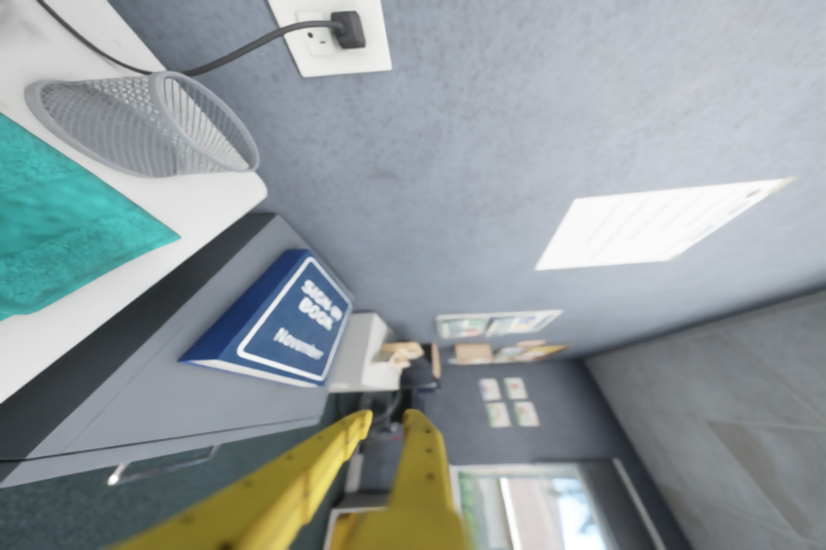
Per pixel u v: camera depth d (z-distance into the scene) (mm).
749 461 1196
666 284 808
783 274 767
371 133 317
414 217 467
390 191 407
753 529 1205
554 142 337
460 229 505
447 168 370
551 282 762
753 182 416
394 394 1892
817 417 959
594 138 334
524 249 583
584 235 539
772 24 235
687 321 1264
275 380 375
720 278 779
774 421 1091
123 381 202
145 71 185
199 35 228
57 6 161
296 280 388
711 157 368
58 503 519
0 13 127
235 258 325
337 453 69
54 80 151
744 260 673
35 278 135
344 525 1525
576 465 1931
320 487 59
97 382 191
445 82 269
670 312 1105
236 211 292
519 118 306
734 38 243
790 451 1046
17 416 173
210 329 278
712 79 275
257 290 337
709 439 1376
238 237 365
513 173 382
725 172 395
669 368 1580
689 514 1533
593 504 1687
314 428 1509
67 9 165
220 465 884
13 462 153
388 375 1042
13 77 141
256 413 337
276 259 408
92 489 569
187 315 257
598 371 2325
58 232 144
